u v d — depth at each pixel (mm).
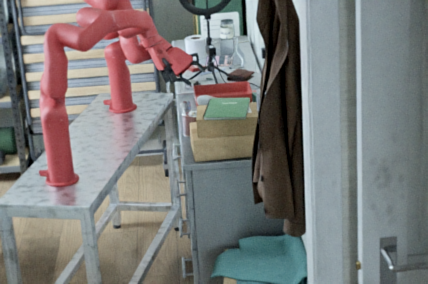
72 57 5235
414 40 2185
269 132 2922
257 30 4715
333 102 2344
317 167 2402
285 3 2799
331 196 2431
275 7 2868
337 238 2473
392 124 2241
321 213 2446
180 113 4083
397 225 2333
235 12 5250
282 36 2833
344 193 2446
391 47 2176
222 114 3547
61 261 4629
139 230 4885
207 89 4267
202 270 3723
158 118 4395
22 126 5720
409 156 2283
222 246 3692
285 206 2969
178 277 4416
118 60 4328
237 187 3610
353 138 2395
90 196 3577
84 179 3727
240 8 5245
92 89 5304
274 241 3562
